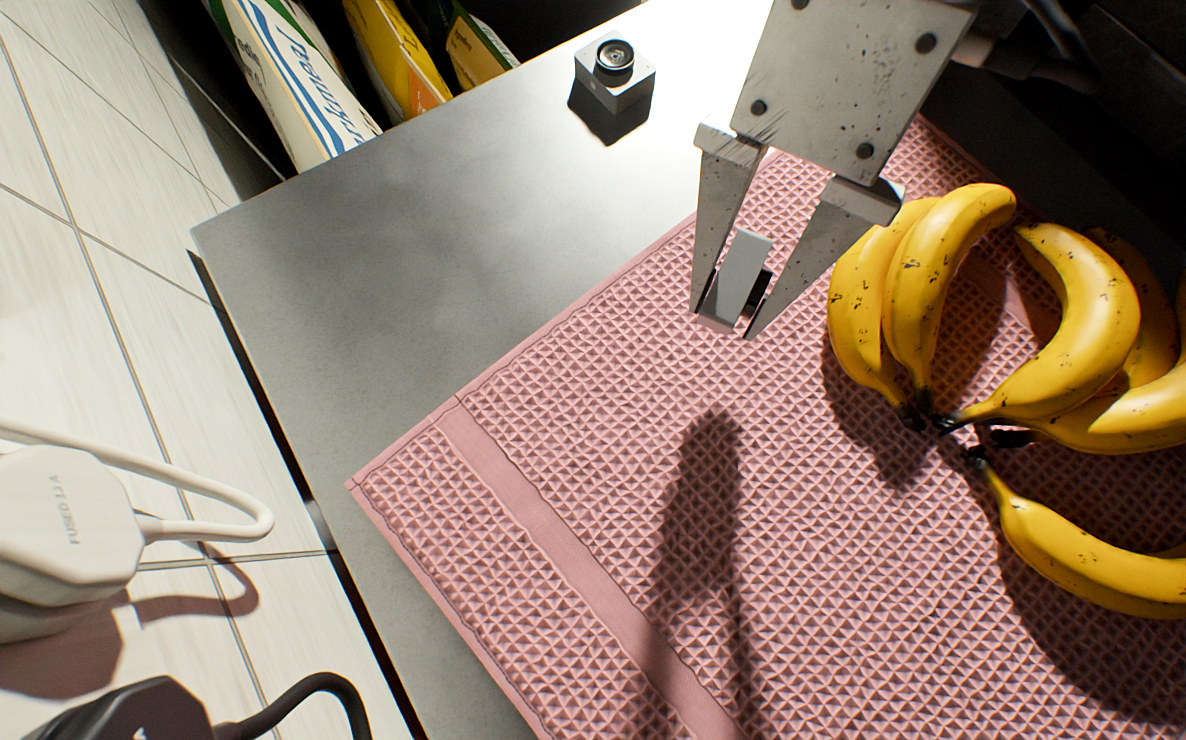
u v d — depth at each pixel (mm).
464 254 400
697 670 313
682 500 343
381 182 420
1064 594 324
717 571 330
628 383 366
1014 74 189
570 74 451
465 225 408
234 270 398
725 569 330
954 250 327
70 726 128
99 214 326
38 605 142
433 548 335
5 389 197
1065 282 342
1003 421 341
